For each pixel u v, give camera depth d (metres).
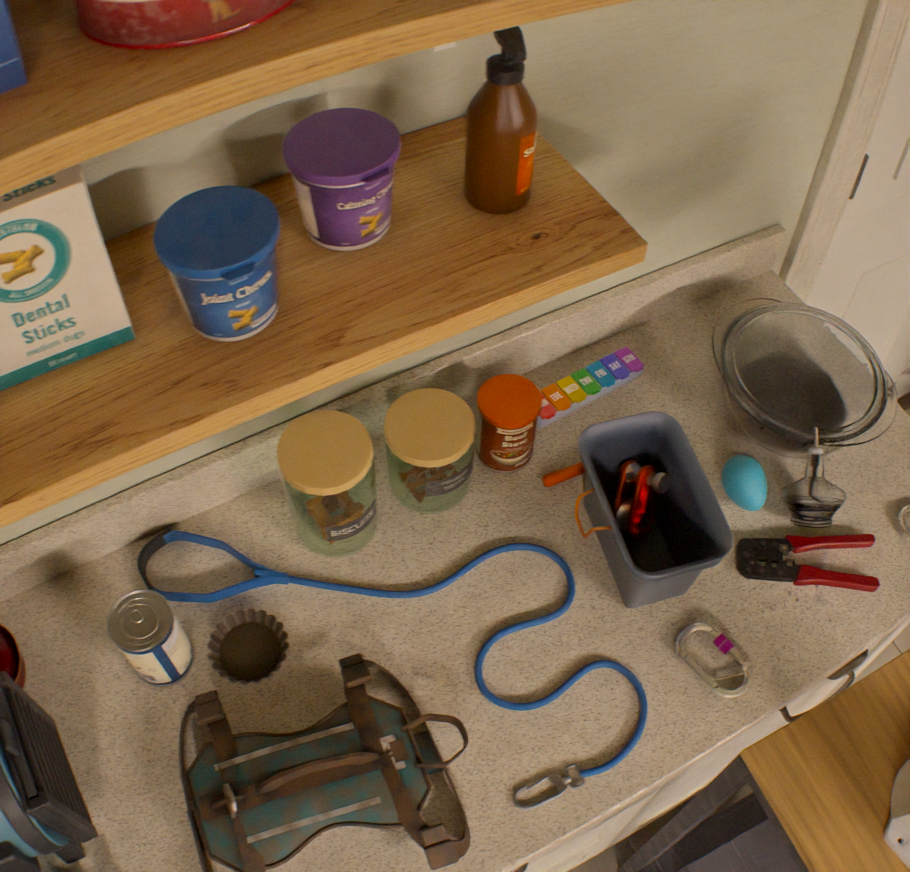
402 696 1.083
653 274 1.351
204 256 0.693
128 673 1.088
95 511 1.112
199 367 0.754
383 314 0.788
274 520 1.214
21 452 0.704
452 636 1.127
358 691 1.043
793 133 1.263
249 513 1.219
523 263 0.824
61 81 0.509
